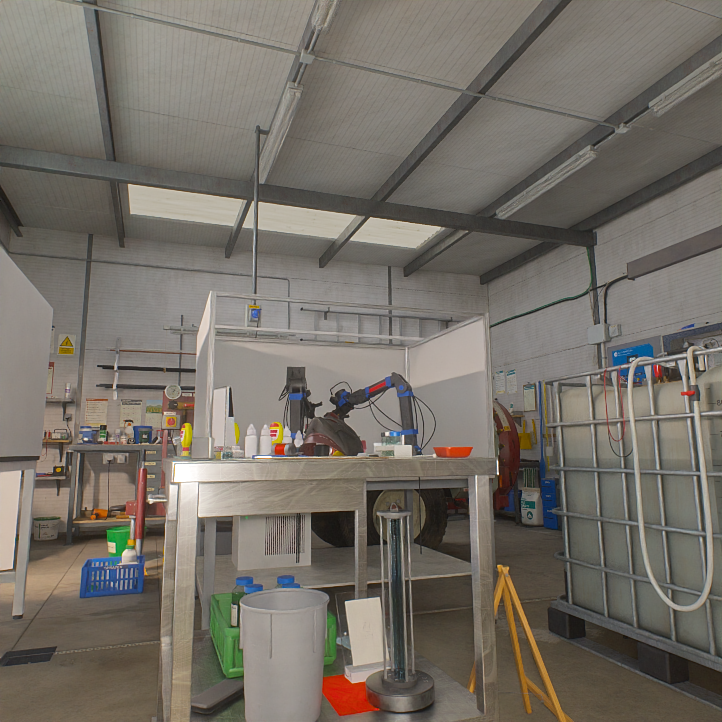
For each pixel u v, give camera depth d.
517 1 3.104
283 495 1.395
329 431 1.548
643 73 3.706
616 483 2.300
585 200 5.586
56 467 5.673
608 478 2.341
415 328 7.510
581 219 6.045
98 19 3.207
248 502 1.365
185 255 6.652
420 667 1.529
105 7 2.959
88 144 4.507
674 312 5.085
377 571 2.836
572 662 2.245
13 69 3.622
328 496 1.432
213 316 2.549
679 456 2.032
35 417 2.920
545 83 3.799
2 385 2.347
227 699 1.318
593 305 6.036
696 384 1.989
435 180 5.150
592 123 4.269
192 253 6.683
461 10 3.164
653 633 2.118
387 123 4.249
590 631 2.626
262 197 4.896
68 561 4.430
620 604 2.250
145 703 1.905
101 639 2.565
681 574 2.001
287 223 6.197
